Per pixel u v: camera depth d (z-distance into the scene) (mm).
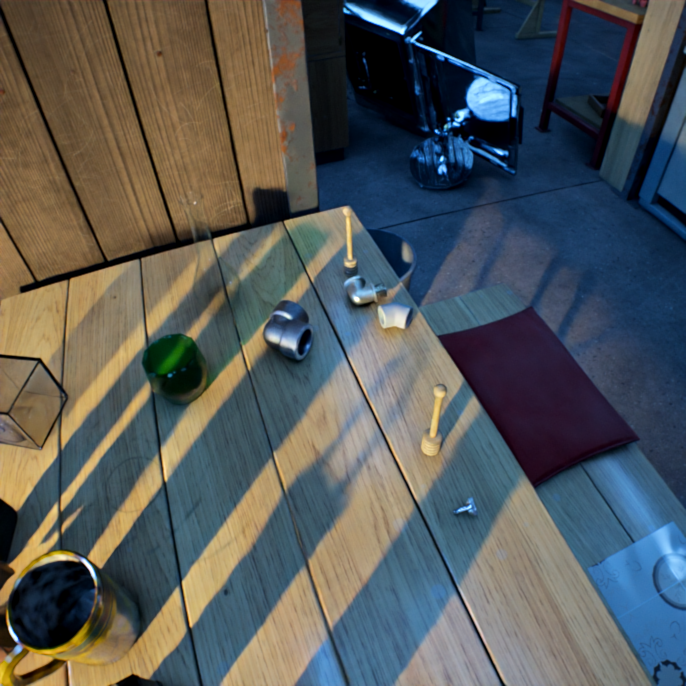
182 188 739
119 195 707
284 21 612
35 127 591
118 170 680
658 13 1689
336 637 399
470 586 423
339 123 2289
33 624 349
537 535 451
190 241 811
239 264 738
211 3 568
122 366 612
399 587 426
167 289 707
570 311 1703
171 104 642
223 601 421
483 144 2324
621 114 2062
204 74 630
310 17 1889
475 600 414
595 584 682
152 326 658
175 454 525
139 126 648
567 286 1790
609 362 1543
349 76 2555
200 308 677
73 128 612
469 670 375
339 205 2191
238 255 753
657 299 1732
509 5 4919
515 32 4125
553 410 856
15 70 533
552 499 779
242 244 771
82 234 728
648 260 1884
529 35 3967
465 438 527
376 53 2624
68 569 381
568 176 2328
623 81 2042
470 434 530
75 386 592
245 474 507
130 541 459
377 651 390
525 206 2150
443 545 450
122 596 383
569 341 1610
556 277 1825
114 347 634
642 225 2047
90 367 612
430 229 2047
